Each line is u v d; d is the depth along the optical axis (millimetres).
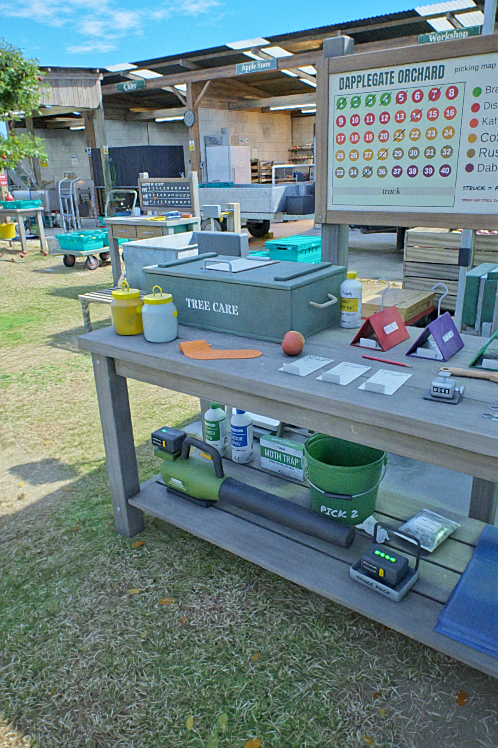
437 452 1249
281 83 13363
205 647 1620
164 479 2027
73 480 2528
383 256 7977
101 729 1389
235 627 1699
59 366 3964
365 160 1757
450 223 1654
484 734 1361
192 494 1962
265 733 1381
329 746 1345
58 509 2302
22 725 1421
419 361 1520
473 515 1926
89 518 2233
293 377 1438
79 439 2890
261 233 10272
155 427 3013
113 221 6150
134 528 2110
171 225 5734
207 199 9115
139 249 4537
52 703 1477
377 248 8700
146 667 1557
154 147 12624
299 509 1749
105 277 7109
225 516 1922
